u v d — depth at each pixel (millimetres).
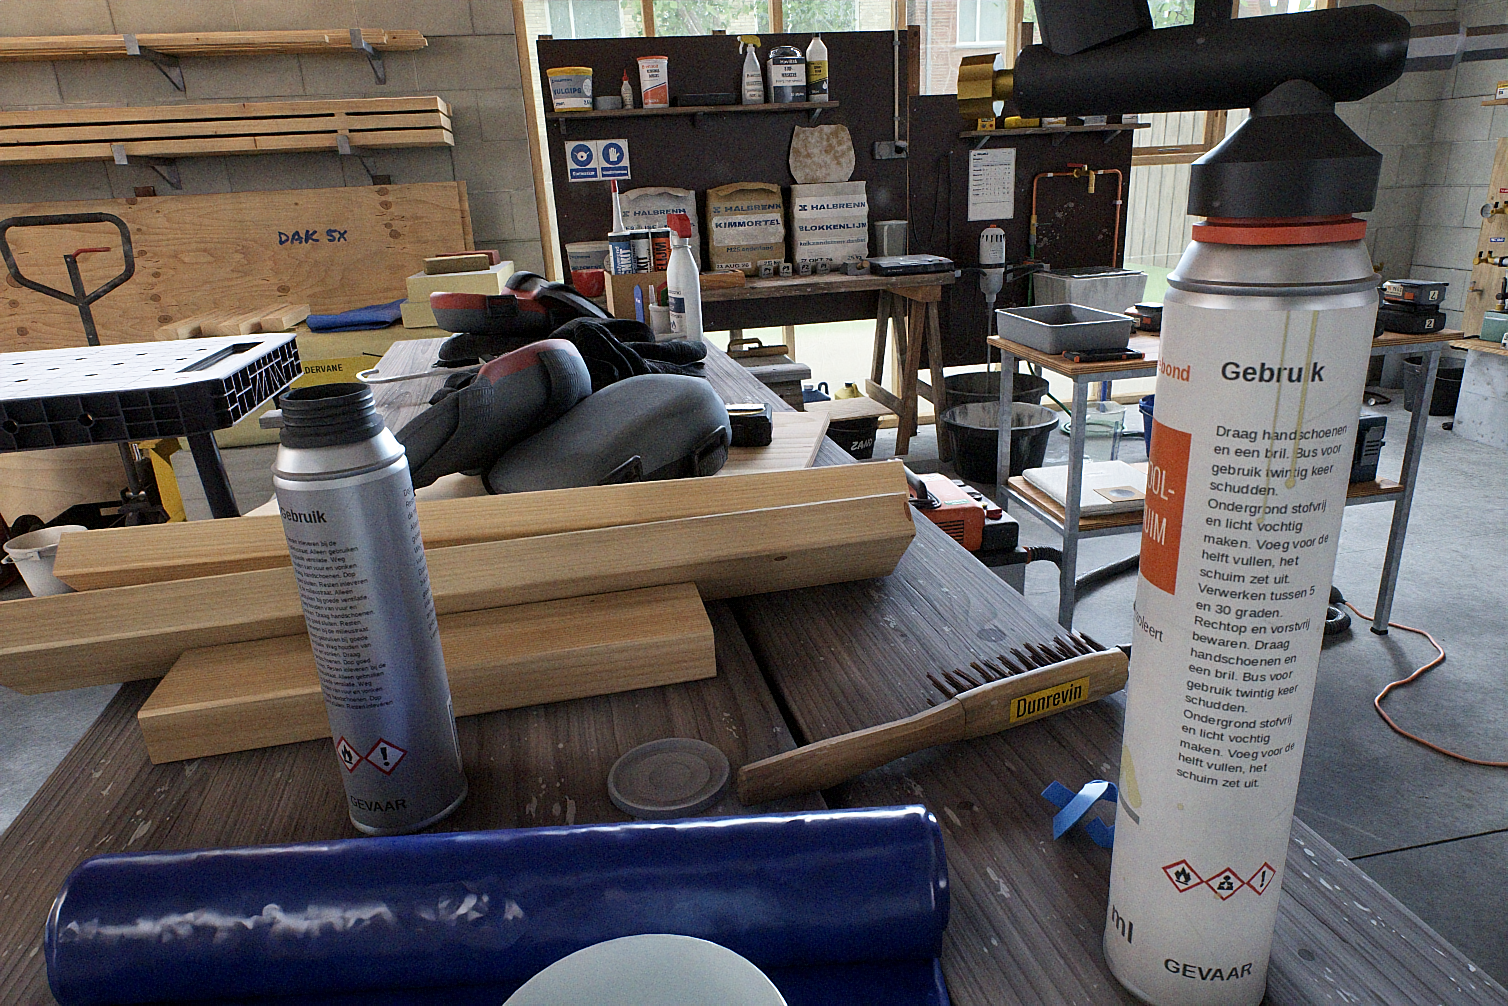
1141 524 2251
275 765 587
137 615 633
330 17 3700
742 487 808
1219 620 326
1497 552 2960
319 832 523
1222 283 296
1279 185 282
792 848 413
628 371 1322
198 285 3781
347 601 471
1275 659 326
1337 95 285
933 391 4056
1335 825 1812
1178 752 350
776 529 720
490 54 3846
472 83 3867
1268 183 284
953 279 3821
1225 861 355
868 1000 400
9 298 3670
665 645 645
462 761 554
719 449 997
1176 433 321
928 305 3888
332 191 3791
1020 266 4118
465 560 678
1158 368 332
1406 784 1916
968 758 559
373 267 3885
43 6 3517
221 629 645
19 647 615
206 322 3146
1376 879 1674
